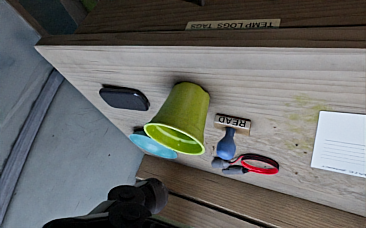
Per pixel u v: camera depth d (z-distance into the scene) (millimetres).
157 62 334
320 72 237
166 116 305
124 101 463
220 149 354
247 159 480
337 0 273
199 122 314
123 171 897
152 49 313
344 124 289
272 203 626
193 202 720
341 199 509
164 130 368
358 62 211
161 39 313
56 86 1378
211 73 308
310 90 264
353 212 550
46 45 431
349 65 217
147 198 113
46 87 1351
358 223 542
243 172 556
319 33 227
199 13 356
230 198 670
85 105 1212
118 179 884
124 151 951
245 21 308
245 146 464
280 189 614
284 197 624
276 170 485
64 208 890
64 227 71
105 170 929
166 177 778
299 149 390
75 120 1170
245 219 661
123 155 941
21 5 1249
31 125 1190
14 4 1210
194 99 325
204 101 335
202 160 657
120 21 429
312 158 396
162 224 77
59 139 1129
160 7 408
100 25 448
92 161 978
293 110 307
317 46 219
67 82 1400
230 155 350
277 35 245
